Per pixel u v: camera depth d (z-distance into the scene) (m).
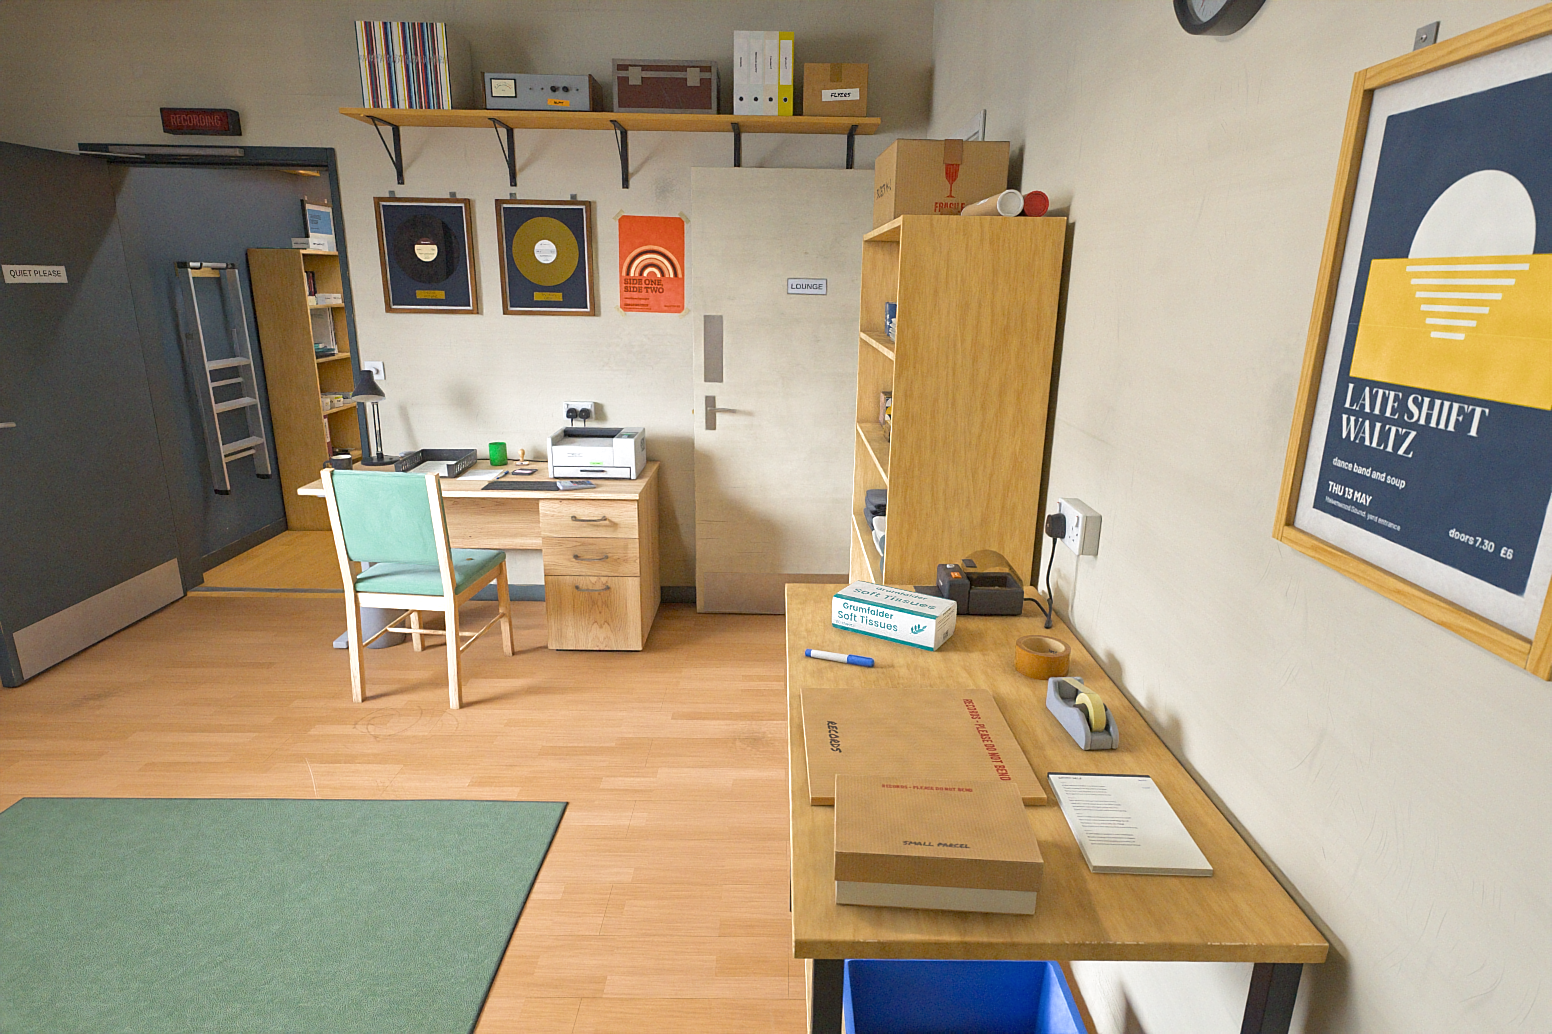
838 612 1.789
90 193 3.712
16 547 3.374
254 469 5.171
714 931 2.193
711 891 2.336
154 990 1.978
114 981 2.001
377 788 2.776
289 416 5.304
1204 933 0.971
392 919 2.207
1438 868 0.833
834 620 1.799
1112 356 1.662
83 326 3.685
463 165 3.829
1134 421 1.556
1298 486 1.040
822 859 1.083
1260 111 1.160
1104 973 1.659
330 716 3.219
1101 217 1.729
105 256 3.800
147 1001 1.948
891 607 1.726
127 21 3.664
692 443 4.178
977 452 2.013
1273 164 1.128
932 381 1.967
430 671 3.596
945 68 3.401
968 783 1.119
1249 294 1.181
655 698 3.399
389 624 3.789
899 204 2.291
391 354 4.052
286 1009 1.933
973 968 1.565
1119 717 1.451
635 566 3.653
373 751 2.989
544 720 3.217
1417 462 0.851
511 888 2.326
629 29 3.685
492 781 2.825
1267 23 1.147
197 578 4.511
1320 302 0.988
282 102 3.754
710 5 3.662
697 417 3.984
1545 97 0.714
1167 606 1.415
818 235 3.769
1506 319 0.749
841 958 0.958
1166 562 1.421
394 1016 1.920
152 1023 1.892
